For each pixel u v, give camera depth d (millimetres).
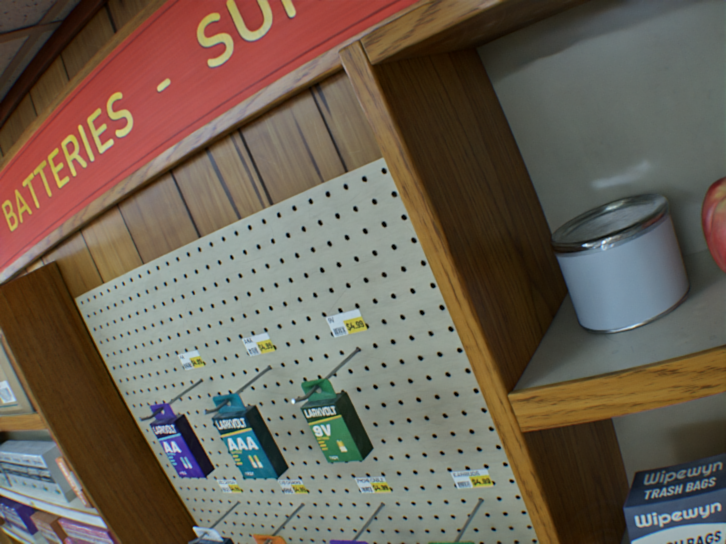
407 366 705
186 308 869
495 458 689
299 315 761
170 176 821
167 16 687
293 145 701
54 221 963
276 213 722
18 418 1048
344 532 879
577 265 444
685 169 487
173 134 748
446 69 480
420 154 409
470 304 415
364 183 648
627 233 413
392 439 759
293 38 615
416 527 798
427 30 360
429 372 693
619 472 599
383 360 720
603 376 383
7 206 1046
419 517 791
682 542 417
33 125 912
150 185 848
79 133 848
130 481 1061
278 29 620
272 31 624
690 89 458
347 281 705
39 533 1549
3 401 1104
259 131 718
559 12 490
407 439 746
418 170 402
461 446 708
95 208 887
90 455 1012
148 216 873
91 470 1004
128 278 918
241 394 875
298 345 780
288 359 799
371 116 401
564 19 495
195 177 797
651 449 593
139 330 952
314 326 755
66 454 973
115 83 772
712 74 441
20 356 953
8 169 1001
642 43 467
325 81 650
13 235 1067
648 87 479
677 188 497
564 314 523
